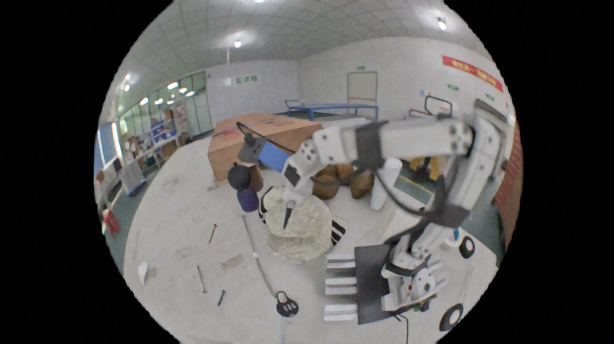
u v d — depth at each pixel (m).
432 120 0.077
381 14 1.313
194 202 0.378
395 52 2.675
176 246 0.207
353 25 2.307
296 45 4.306
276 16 1.849
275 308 0.142
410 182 1.533
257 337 0.077
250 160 0.164
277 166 0.174
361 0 0.974
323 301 0.157
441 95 2.157
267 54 5.012
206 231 0.281
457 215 0.050
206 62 3.538
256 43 3.443
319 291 0.176
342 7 1.432
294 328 0.107
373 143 0.087
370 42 3.142
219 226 0.303
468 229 0.603
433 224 0.074
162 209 0.314
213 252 0.230
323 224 0.275
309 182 0.193
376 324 0.092
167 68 1.925
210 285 0.154
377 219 0.314
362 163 0.097
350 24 2.278
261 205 0.273
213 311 0.100
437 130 0.053
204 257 0.211
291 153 0.570
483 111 0.947
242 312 0.121
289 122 0.665
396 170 0.256
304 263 0.231
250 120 0.894
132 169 1.193
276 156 0.176
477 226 0.535
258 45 3.683
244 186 0.317
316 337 0.089
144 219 0.231
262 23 2.085
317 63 5.795
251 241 0.267
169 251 0.182
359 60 3.977
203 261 0.200
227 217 0.335
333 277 0.200
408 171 1.778
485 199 0.743
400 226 0.280
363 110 4.980
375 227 0.293
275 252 0.247
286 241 0.272
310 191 0.185
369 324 0.096
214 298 0.129
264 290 0.174
